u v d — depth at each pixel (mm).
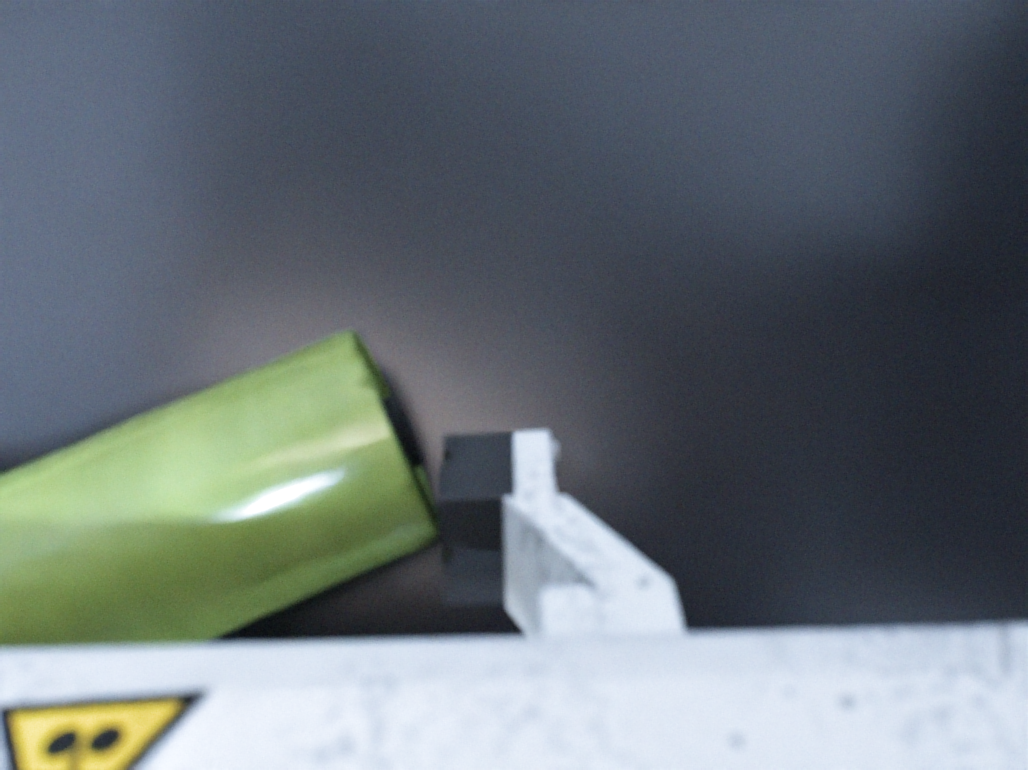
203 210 135
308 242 135
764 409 134
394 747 61
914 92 143
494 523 104
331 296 134
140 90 137
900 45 144
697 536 131
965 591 131
